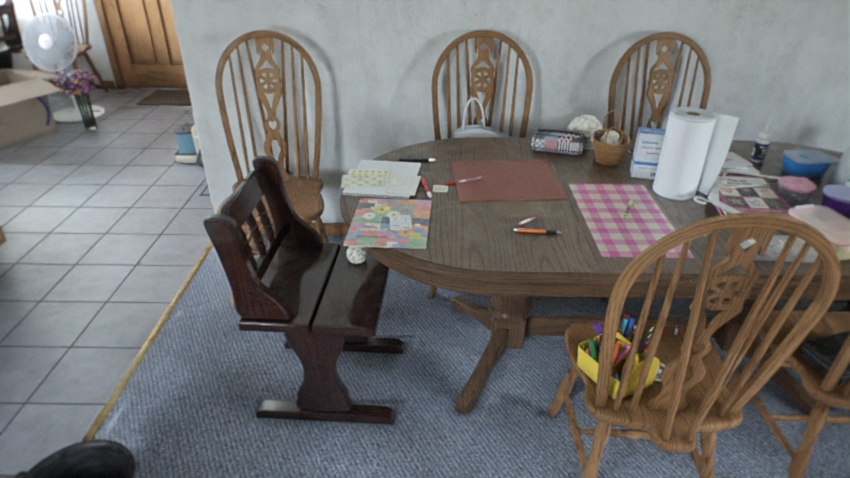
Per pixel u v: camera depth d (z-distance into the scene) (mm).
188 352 2377
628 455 1963
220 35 2656
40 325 2514
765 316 1275
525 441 2008
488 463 1929
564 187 2027
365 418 2052
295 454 1952
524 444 1997
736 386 1446
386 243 1684
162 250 3047
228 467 1906
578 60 2707
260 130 2894
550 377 2275
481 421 2082
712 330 1325
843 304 2634
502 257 1633
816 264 1174
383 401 2159
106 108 5004
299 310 1859
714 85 2764
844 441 2023
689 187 1932
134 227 3251
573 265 1602
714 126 1916
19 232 3193
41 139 4372
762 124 2864
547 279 1563
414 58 2706
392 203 1901
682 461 1944
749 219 1102
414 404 2148
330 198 3090
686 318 2293
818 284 1565
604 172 2140
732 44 2665
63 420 2067
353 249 2066
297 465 1915
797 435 2043
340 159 2973
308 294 1933
